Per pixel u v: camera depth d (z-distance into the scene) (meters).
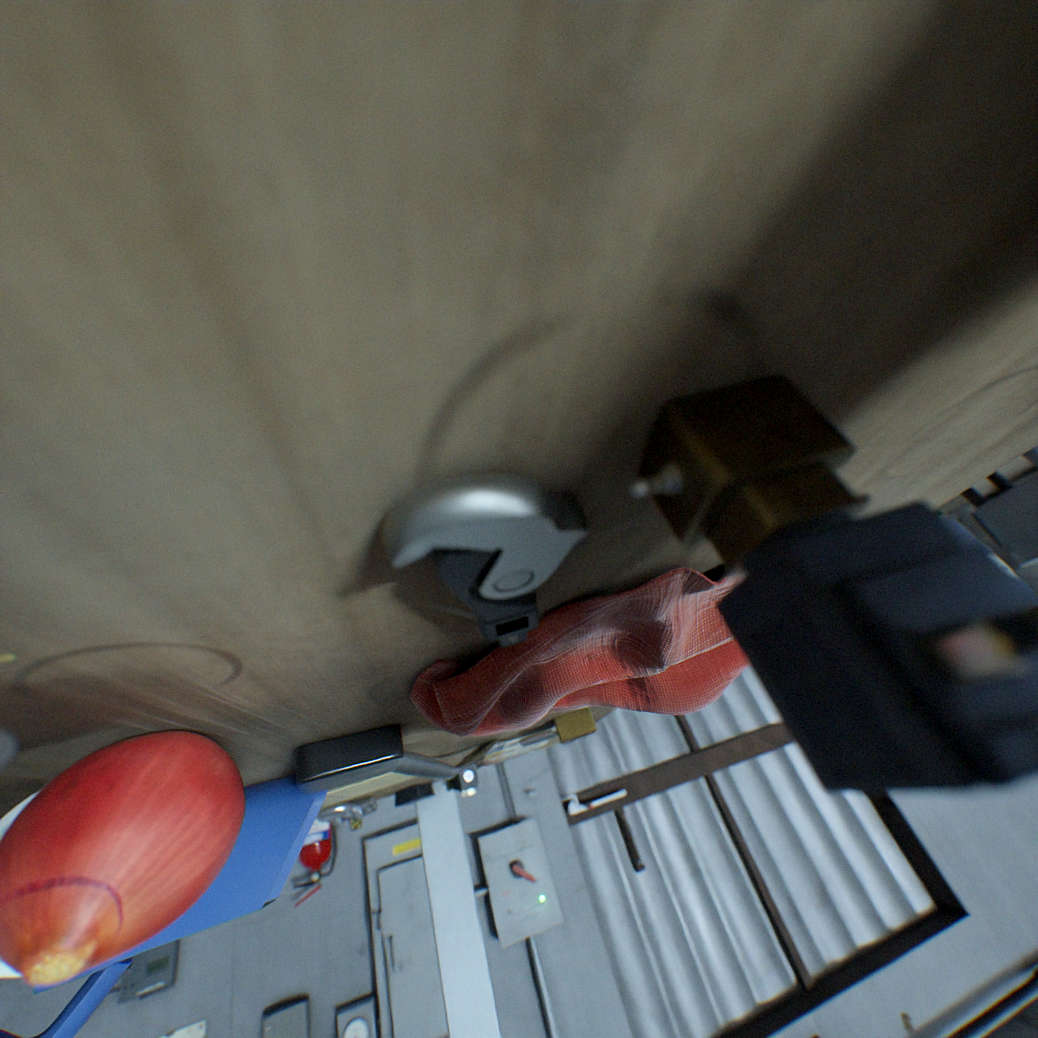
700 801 2.549
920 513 0.078
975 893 2.324
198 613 0.119
